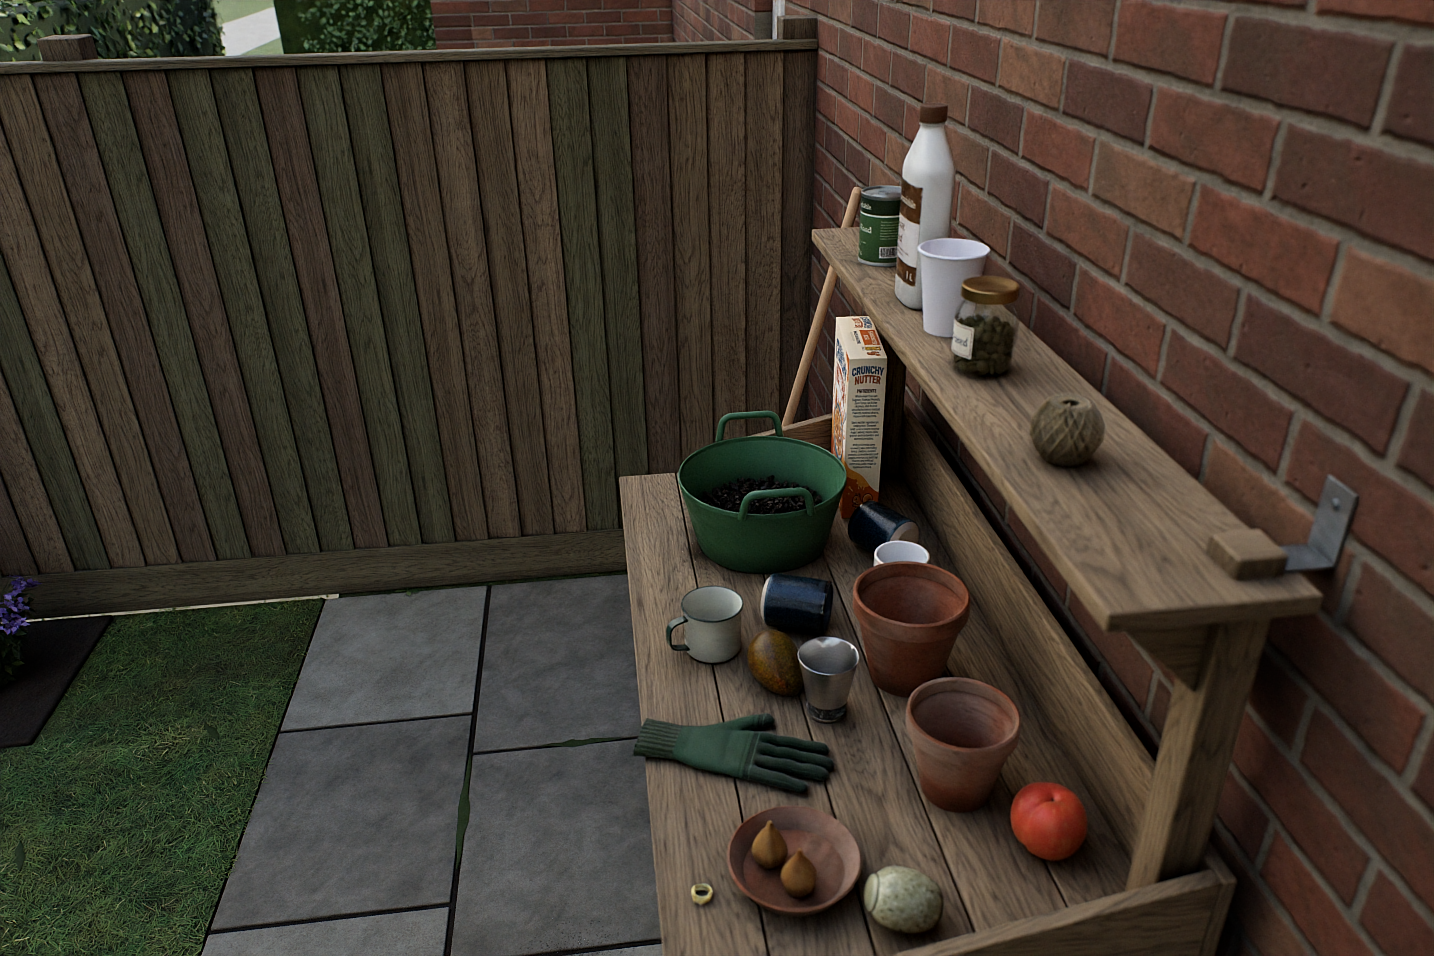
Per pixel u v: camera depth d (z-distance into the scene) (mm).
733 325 2973
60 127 2528
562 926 2154
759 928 1127
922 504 1882
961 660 1519
